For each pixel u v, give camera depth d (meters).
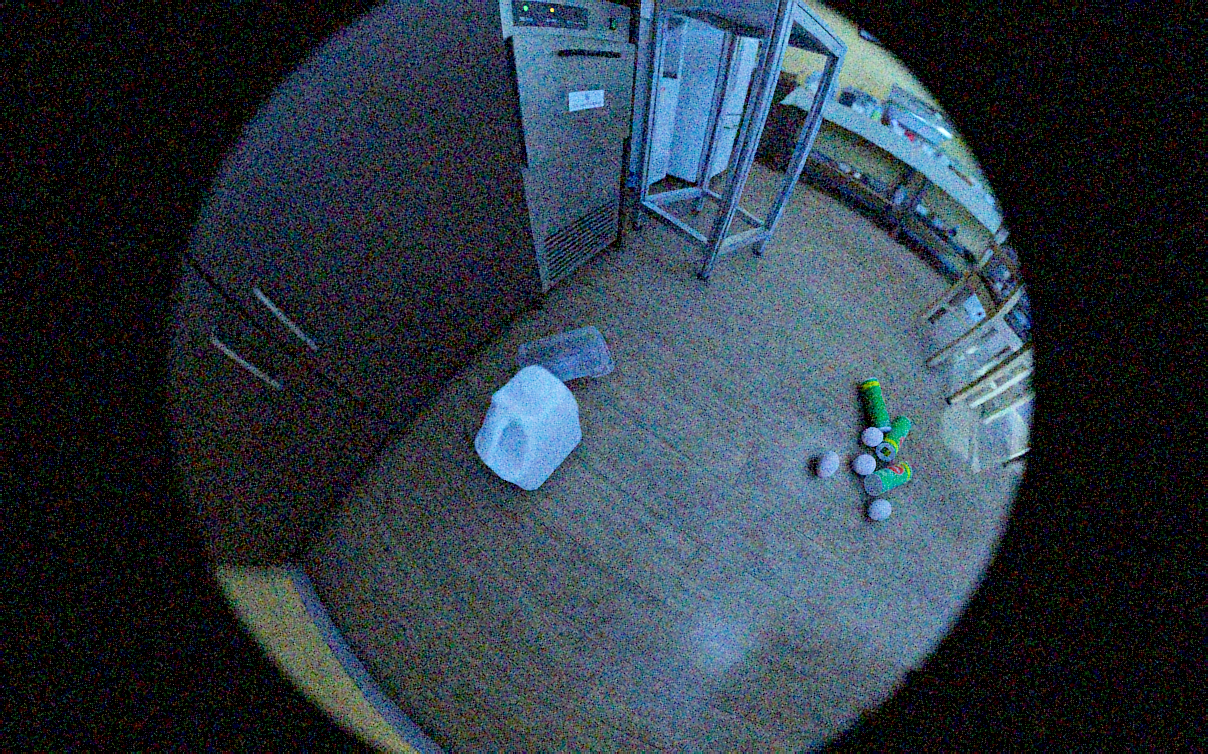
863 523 0.491
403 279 0.393
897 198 1.257
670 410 0.667
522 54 0.272
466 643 0.386
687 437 0.632
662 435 0.634
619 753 0.260
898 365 0.754
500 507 0.545
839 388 0.700
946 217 1.193
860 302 0.927
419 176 0.309
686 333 0.790
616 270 0.930
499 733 0.275
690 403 0.676
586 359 0.739
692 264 0.963
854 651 0.319
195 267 0.105
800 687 0.302
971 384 0.543
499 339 0.772
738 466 0.593
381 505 0.522
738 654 0.373
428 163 0.306
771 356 0.755
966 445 0.558
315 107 0.134
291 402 0.296
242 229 0.141
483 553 0.492
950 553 0.378
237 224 0.133
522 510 0.544
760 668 0.348
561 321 0.806
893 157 1.269
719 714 0.299
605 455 0.610
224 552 0.190
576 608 0.443
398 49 0.154
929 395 0.683
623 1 0.304
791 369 0.733
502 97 0.314
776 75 0.332
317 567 0.411
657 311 0.832
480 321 0.616
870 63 0.802
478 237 0.476
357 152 0.214
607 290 0.876
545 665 0.375
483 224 0.466
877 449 0.580
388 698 0.273
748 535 0.510
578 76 0.374
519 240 0.569
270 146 0.120
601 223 0.815
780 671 0.335
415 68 0.189
